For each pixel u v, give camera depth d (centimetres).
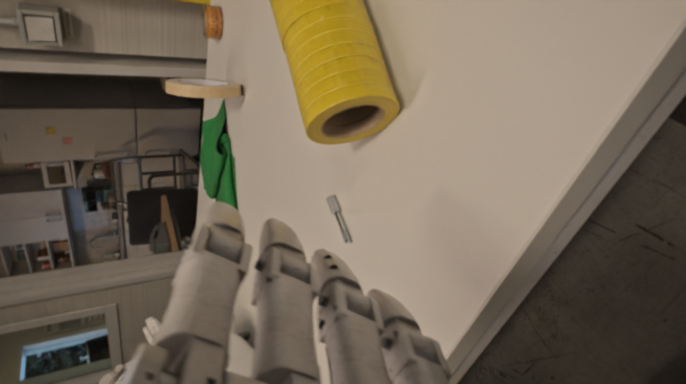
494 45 25.2
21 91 402.6
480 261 27.6
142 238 281.8
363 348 10.0
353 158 40.6
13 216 475.5
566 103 21.6
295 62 32.3
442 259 30.8
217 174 81.9
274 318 9.3
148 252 561.0
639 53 18.5
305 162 50.5
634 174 91.1
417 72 31.5
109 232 583.8
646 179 89.1
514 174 24.7
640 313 92.3
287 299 10.0
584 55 20.6
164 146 466.9
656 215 88.0
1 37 102.0
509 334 124.0
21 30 98.7
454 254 29.7
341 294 11.5
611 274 97.0
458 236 29.2
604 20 19.7
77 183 518.7
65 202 509.6
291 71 33.3
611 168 25.2
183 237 294.0
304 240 52.7
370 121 34.8
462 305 29.4
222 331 7.9
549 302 111.6
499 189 25.8
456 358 32.5
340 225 42.6
